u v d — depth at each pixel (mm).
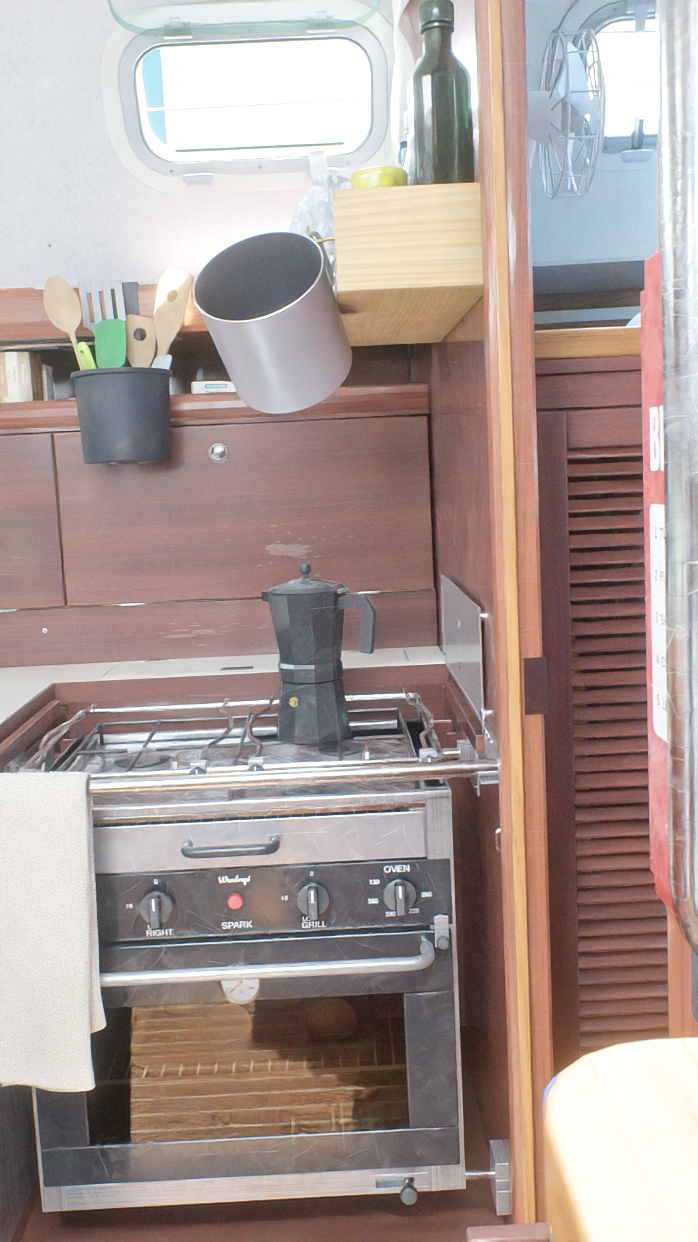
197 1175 1372
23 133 1770
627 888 1434
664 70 334
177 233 1872
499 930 1344
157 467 1887
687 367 338
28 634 1918
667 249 340
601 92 1326
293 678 1478
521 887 1165
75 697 1764
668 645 357
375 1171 1384
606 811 1417
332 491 1897
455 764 1257
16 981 1257
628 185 1833
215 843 1324
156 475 1888
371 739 1513
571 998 1439
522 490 1124
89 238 1871
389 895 1322
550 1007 1195
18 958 1248
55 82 1728
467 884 1674
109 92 1734
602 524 1367
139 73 1746
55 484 1889
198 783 1252
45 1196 1381
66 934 1242
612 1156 205
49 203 1835
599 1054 240
